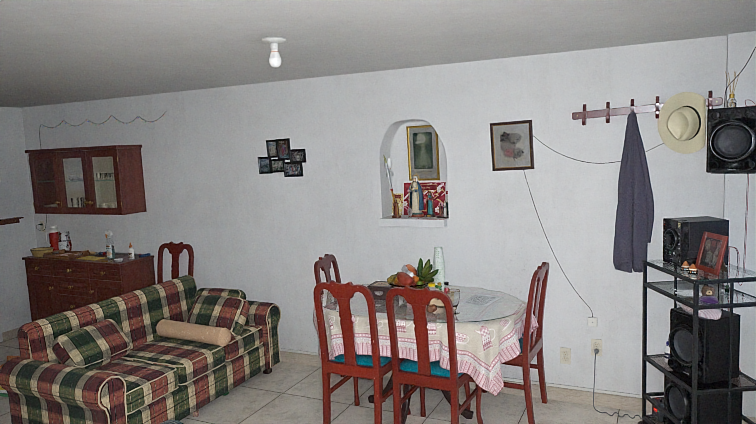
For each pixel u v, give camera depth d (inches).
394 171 181.21
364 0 86.25
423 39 121.36
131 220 220.75
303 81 181.97
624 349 151.24
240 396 171.42
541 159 154.32
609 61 144.56
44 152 228.44
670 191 142.31
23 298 241.11
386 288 154.84
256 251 197.63
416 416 154.06
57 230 233.34
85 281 212.46
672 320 129.68
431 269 155.38
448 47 133.23
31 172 225.37
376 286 155.79
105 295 208.92
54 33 99.58
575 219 152.50
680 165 140.72
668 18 110.40
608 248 149.92
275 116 187.89
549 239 155.94
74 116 227.01
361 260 180.92
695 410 120.51
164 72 153.73
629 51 142.41
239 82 184.13
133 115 213.88
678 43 137.82
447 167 165.54
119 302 167.69
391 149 180.50
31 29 95.73
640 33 125.81
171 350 161.25
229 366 167.80
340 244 183.40
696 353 119.15
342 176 180.18
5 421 161.85
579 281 153.97
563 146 151.58
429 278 149.35
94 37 104.42
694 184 139.94
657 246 145.01
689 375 126.65
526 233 158.34
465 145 162.56
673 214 142.63
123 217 222.35
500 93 156.77
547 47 139.82
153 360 156.15
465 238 165.82
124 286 205.96
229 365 167.81
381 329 138.76
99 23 93.57
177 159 207.51
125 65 138.73
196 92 200.28
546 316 158.76
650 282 138.49
